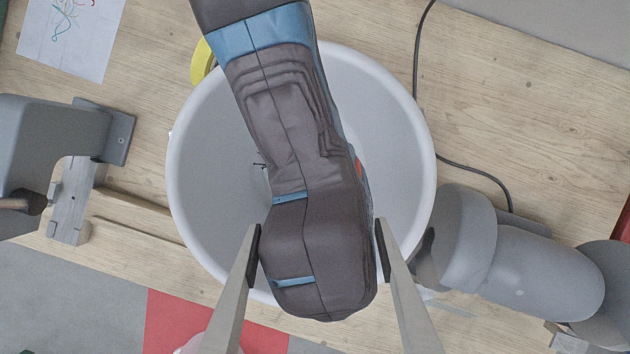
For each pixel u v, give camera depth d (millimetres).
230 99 400
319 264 141
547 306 471
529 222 587
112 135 618
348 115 555
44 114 464
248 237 153
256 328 765
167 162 356
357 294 142
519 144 623
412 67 610
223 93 374
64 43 611
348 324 668
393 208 432
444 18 599
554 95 612
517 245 473
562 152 624
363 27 603
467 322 664
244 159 587
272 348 771
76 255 658
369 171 593
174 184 360
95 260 658
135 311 1580
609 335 494
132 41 610
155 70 615
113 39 610
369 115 464
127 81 618
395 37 604
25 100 440
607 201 633
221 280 370
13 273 1565
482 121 619
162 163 635
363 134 566
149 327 768
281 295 149
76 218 618
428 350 104
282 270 144
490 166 628
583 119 617
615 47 559
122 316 1583
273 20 128
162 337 771
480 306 660
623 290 481
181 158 363
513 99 614
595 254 543
